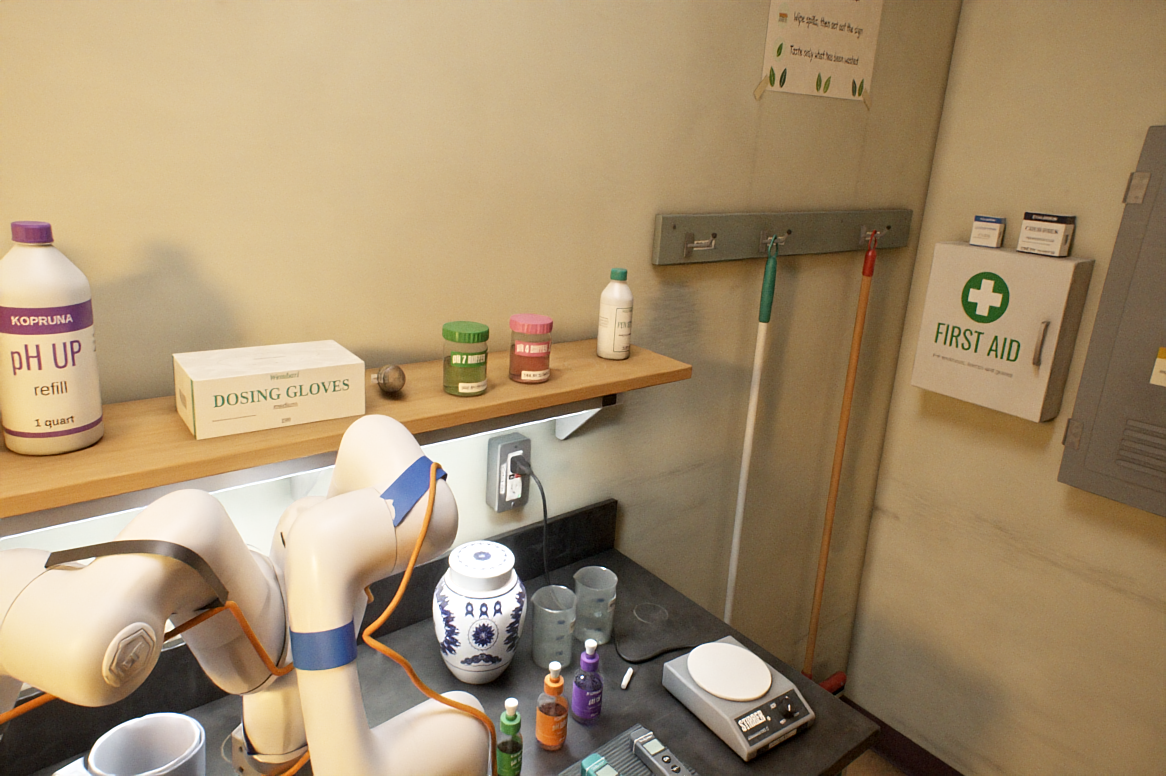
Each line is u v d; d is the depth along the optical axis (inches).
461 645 49.18
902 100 83.18
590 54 56.17
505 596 49.64
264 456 37.80
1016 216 84.09
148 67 39.39
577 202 58.47
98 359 40.89
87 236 39.38
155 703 46.12
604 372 53.55
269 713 30.62
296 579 27.93
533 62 53.30
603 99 57.83
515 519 61.83
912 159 87.19
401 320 51.30
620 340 56.23
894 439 97.40
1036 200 82.50
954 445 91.81
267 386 39.19
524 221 55.77
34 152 37.40
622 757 46.00
